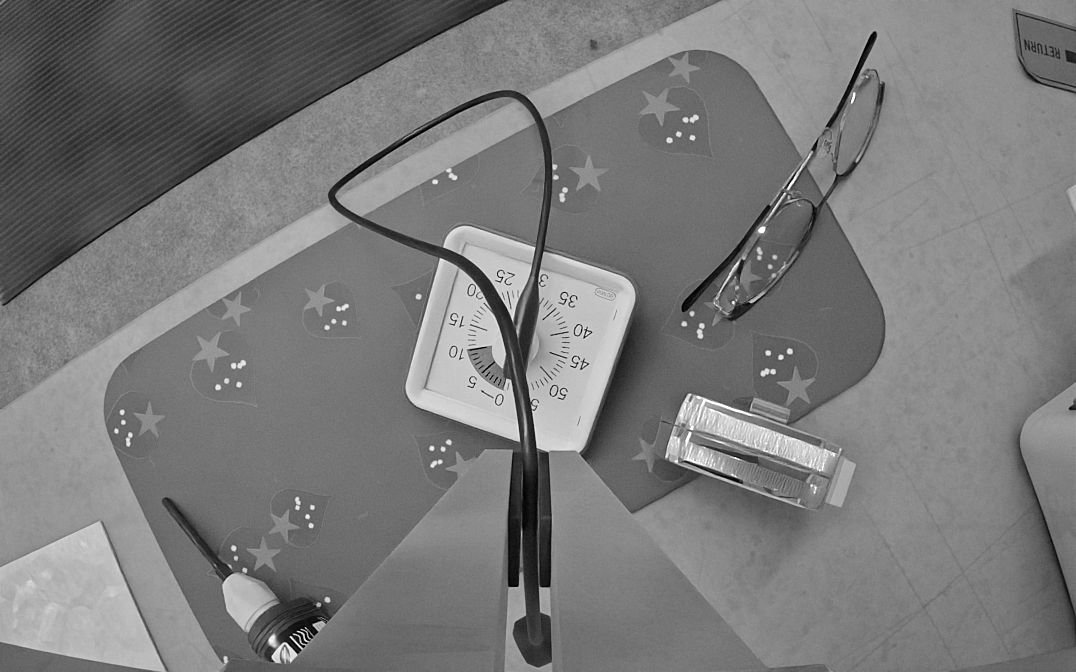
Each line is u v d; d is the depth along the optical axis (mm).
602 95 341
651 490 329
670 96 341
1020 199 335
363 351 336
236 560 331
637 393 332
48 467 338
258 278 339
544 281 302
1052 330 330
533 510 160
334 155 1125
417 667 84
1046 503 307
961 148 338
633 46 345
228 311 339
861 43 342
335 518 331
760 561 327
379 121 1127
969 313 332
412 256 338
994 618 321
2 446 339
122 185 1126
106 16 1150
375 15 1134
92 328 1117
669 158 339
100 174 1128
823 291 333
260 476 333
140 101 1135
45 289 1124
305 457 333
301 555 330
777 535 327
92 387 340
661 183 338
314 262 339
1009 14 342
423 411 333
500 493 141
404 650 87
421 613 96
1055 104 338
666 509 330
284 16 1138
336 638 89
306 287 339
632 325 334
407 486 331
